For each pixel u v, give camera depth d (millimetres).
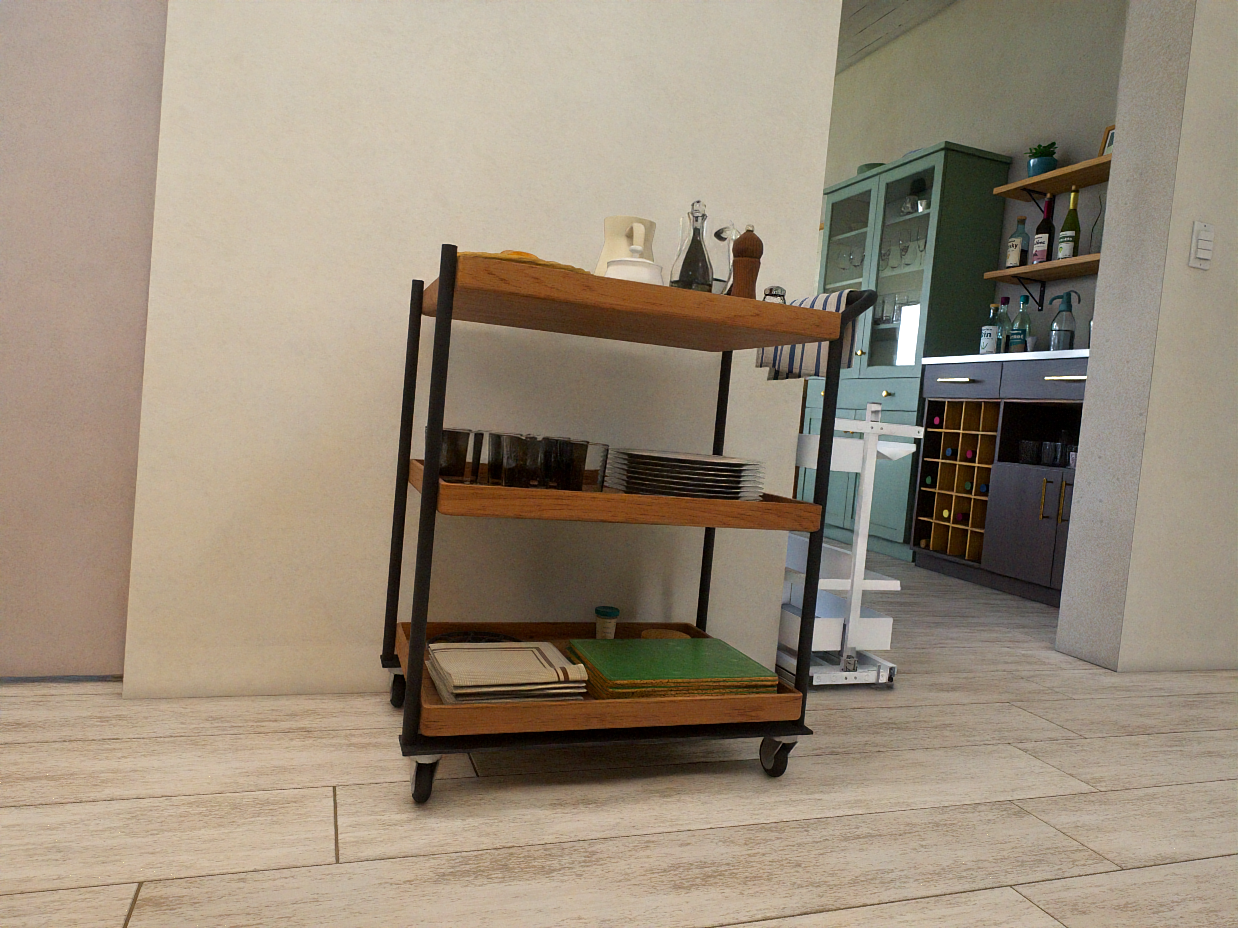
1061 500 2969
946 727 1653
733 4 1702
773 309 1226
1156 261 2189
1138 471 2194
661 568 1738
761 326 1222
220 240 1414
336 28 1452
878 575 1944
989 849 1161
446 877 972
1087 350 2940
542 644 1368
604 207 1640
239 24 1401
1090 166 3274
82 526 1454
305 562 1498
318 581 1508
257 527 1466
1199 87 2161
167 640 1431
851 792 1307
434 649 1290
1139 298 2227
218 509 1443
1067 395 3023
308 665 1512
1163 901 1065
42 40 1384
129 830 1010
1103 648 2253
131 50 1428
